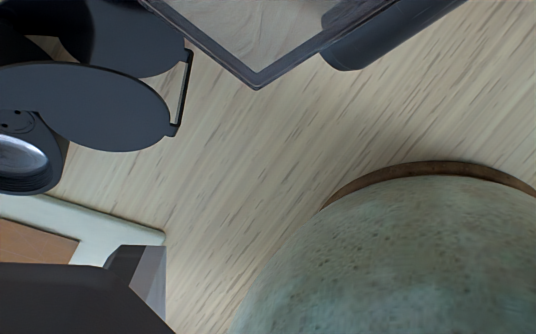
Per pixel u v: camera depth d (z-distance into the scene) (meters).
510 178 0.365
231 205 0.386
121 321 0.132
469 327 0.296
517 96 0.343
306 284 0.321
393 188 0.347
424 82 0.342
